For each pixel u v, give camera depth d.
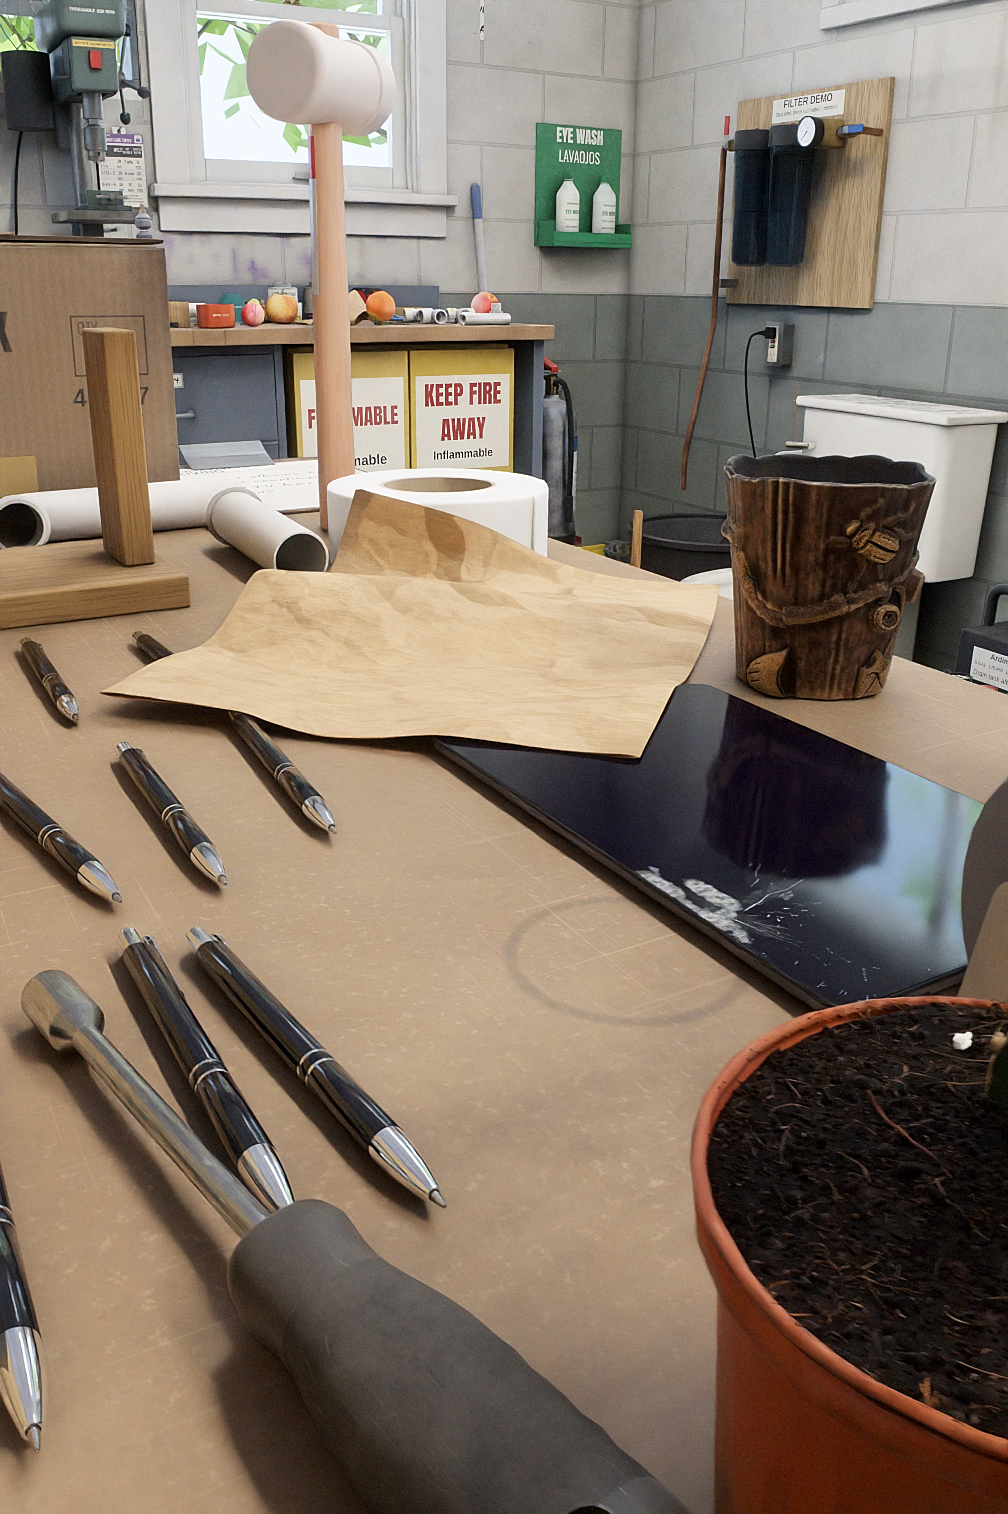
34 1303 0.232
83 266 0.918
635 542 2.964
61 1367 0.218
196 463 1.255
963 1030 0.191
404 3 3.181
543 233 3.531
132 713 0.555
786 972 0.337
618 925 0.376
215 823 0.443
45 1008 0.306
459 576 0.786
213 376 2.638
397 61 3.229
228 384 2.660
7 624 0.684
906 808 0.443
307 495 1.100
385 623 0.646
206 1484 0.197
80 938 0.364
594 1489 0.164
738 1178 0.161
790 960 0.343
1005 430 2.671
